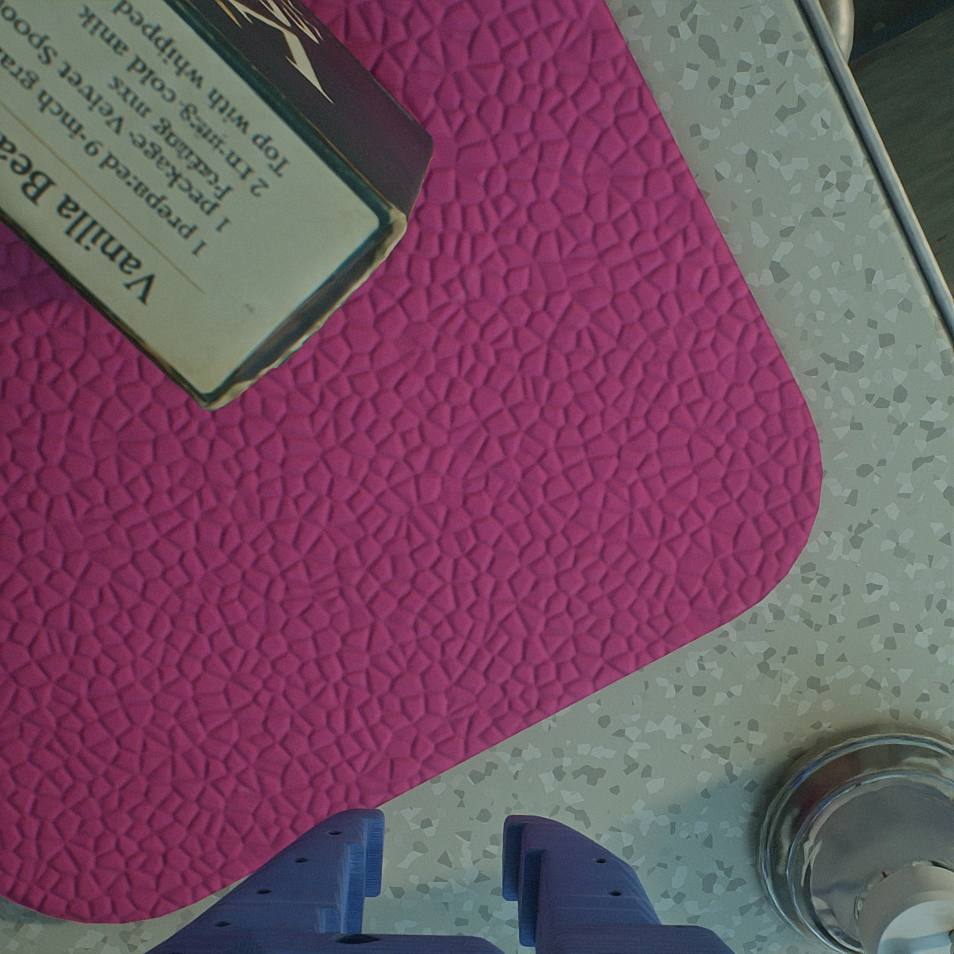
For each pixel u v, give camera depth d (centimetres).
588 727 33.5
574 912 21.1
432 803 33.6
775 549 32.2
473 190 29.0
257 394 29.7
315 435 30.1
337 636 31.5
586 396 30.6
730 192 30.2
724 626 33.2
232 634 31.2
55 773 31.7
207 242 20.3
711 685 33.6
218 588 30.9
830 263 30.9
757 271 30.7
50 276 28.5
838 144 30.1
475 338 29.9
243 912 20.1
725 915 35.5
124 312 20.5
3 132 19.5
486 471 30.8
